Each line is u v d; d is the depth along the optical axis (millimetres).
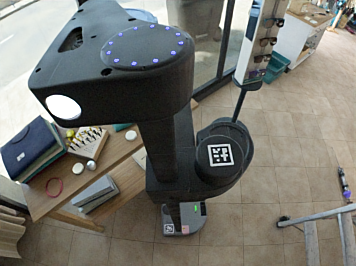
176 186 322
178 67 120
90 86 117
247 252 1249
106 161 801
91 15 172
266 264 1194
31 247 1230
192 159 367
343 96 2080
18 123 1900
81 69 120
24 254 1194
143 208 1434
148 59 119
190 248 1279
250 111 1915
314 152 1659
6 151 673
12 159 653
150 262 1228
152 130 193
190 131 424
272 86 2120
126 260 1231
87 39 143
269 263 1196
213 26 2337
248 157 391
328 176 1526
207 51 2473
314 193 1452
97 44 137
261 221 1362
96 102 130
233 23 2971
